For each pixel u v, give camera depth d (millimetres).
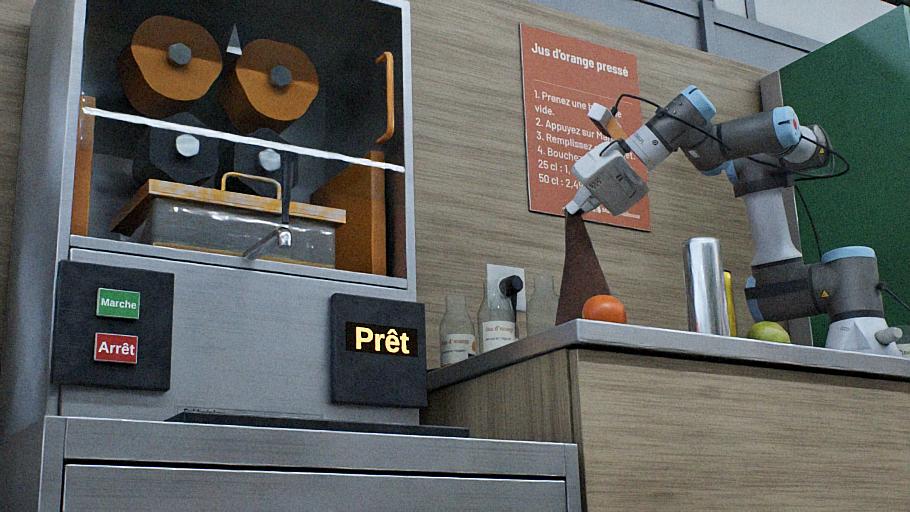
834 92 2488
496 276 2147
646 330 1521
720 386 1584
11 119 1752
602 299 1606
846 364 1710
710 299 1655
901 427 1759
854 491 1667
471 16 2290
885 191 2340
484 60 2277
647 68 2514
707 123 1839
